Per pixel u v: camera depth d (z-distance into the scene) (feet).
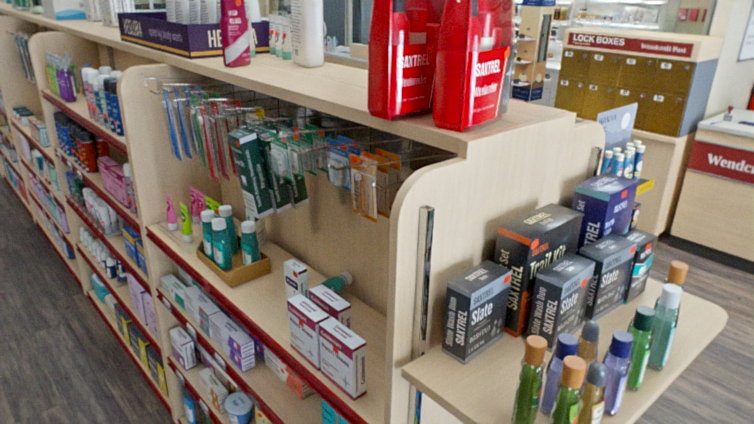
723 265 12.107
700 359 9.061
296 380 4.689
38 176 10.914
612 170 8.030
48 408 7.780
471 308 2.814
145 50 5.997
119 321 8.634
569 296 2.993
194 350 6.680
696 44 10.986
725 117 11.891
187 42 5.256
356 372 3.498
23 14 10.393
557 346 2.537
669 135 11.814
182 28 5.262
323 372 3.786
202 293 5.684
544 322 3.039
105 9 8.277
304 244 5.296
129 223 6.463
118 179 6.574
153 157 5.816
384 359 3.958
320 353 3.742
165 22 5.533
